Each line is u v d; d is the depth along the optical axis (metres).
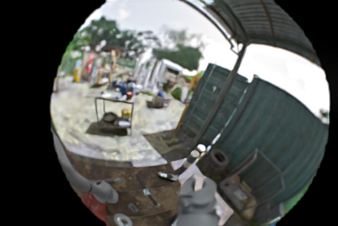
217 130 2.020
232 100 1.785
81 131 0.496
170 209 0.206
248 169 1.173
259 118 1.228
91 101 1.207
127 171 0.304
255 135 1.269
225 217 0.166
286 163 0.515
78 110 0.614
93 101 1.283
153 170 0.417
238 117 1.608
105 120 0.958
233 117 1.706
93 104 1.217
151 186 0.305
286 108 0.752
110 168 0.237
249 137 1.358
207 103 2.115
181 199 0.073
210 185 0.118
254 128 1.292
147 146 1.425
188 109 2.370
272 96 1.016
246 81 1.507
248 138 1.370
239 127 1.565
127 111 1.393
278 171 0.599
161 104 3.248
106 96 0.866
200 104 2.182
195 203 0.065
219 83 1.855
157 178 0.376
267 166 0.858
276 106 0.936
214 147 1.990
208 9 0.460
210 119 1.185
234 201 0.697
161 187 0.329
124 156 0.935
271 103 1.047
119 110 1.836
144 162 1.076
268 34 0.353
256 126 1.268
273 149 0.877
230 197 0.796
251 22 0.365
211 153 1.470
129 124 1.399
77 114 0.543
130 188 0.220
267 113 1.114
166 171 0.456
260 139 1.142
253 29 0.479
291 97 0.637
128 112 1.406
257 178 0.925
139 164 0.988
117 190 0.155
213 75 1.928
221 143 1.893
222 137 1.860
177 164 0.553
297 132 0.484
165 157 1.399
